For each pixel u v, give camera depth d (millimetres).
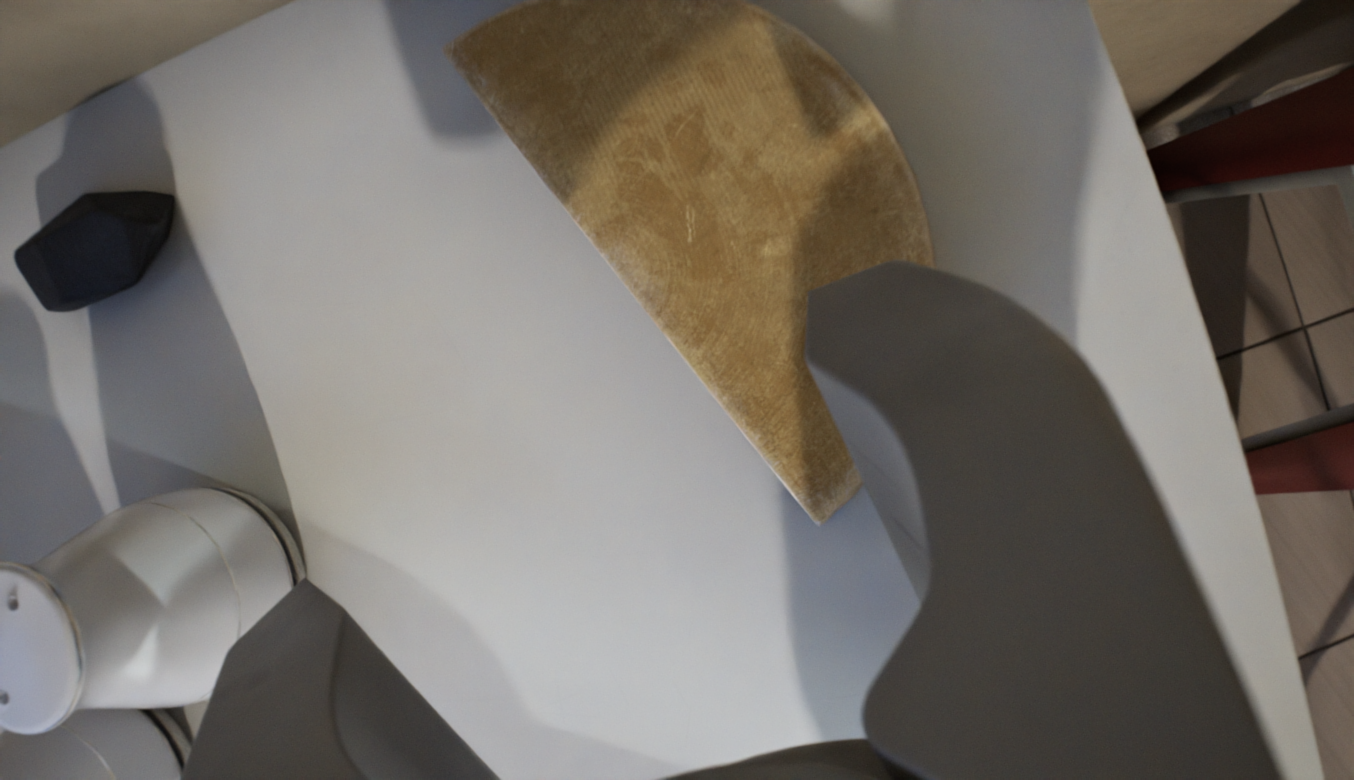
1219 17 638
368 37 272
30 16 227
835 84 233
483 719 267
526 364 267
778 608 260
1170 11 589
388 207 271
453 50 238
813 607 259
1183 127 1061
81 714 248
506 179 268
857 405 105
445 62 270
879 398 99
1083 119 254
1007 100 256
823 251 232
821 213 232
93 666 191
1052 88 255
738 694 260
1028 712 64
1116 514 73
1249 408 1051
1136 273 252
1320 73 1011
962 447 86
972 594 73
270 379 273
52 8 228
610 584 264
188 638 220
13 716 185
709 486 262
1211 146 810
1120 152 253
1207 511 250
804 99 233
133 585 209
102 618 197
